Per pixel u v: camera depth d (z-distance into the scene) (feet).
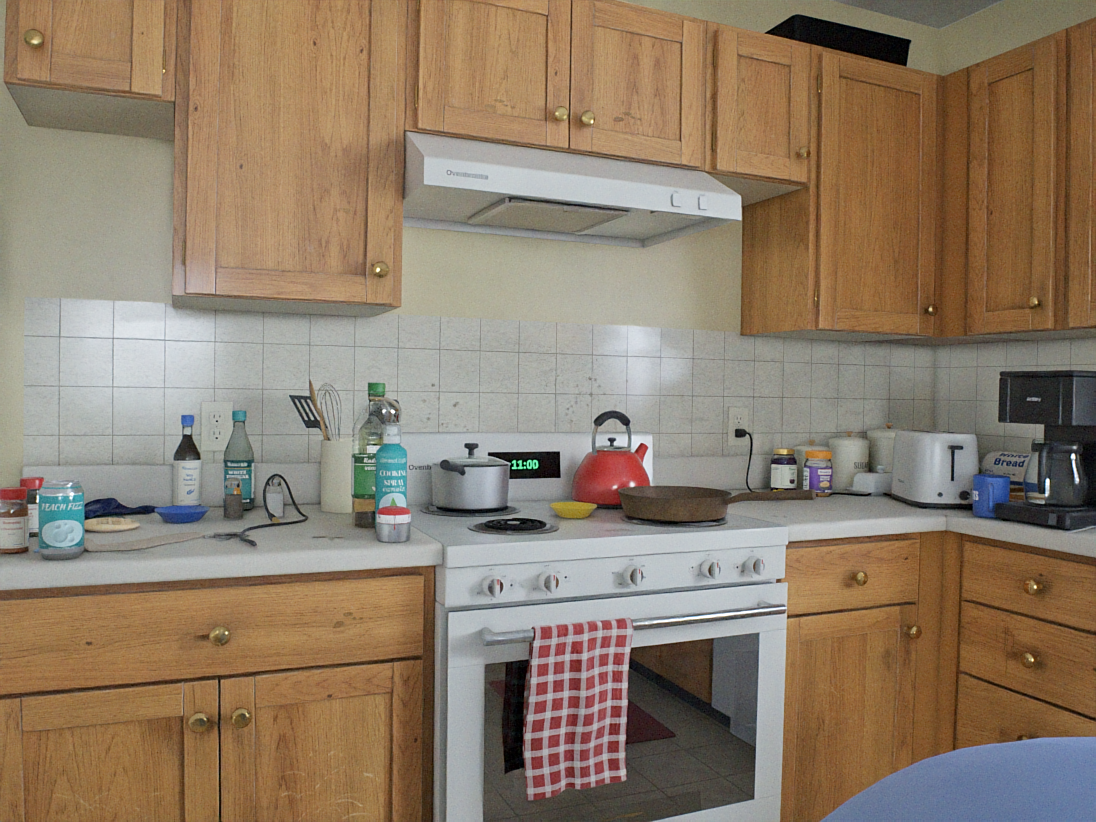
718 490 6.508
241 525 5.713
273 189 5.736
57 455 6.174
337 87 5.884
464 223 7.320
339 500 6.376
